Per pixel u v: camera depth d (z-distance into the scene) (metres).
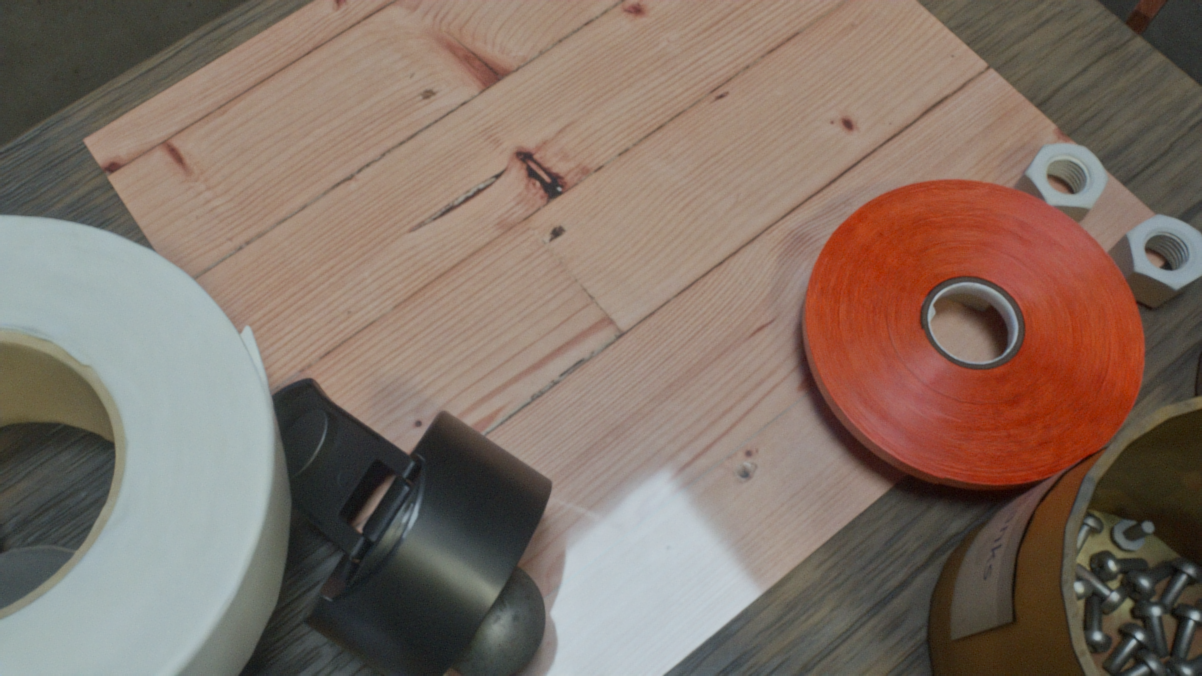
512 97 0.388
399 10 0.405
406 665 0.261
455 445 0.271
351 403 0.344
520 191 0.372
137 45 1.395
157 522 0.257
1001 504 0.326
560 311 0.354
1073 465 0.271
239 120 0.388
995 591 0.255
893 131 0.377
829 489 0.327
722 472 0.331
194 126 0.388
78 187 0.382
